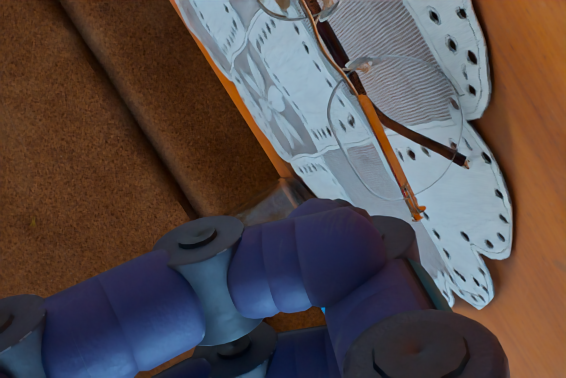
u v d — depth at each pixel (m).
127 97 0.907
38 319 0.059
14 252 0.903
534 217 0.224
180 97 0.910
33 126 0.887
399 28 0.232
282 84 0.411
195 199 0.918
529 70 0.178
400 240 0.070
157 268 0.064
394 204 0.353
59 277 0.908
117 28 0.892
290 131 0.474
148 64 0.901
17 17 0.876
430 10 0.202
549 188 0.204
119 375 0.061
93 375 0.060
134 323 0.061
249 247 0.065
